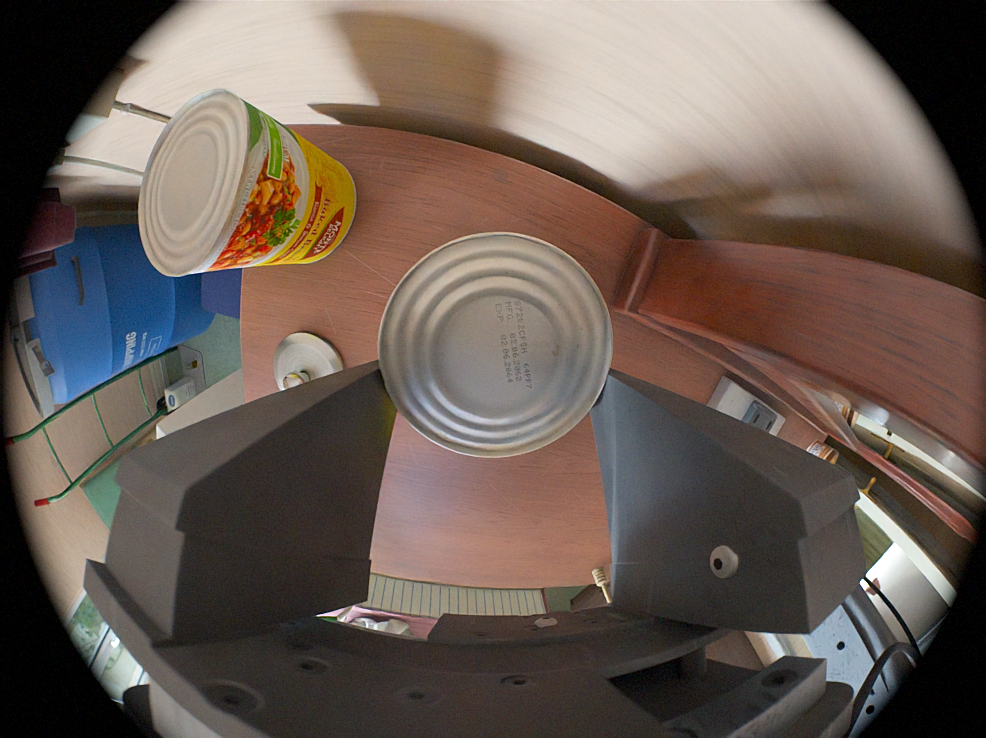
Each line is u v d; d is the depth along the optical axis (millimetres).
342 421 58
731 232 133
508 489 244
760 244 75
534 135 127
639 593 52
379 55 61
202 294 616
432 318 77
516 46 54
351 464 62
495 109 106
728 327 91
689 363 210
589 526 289
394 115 124
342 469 57
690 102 53
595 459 241
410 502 240
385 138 118
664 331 171
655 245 144
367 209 137
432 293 73
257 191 56
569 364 88
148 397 734
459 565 298
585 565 337
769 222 93
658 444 57
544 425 97
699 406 57
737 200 96
